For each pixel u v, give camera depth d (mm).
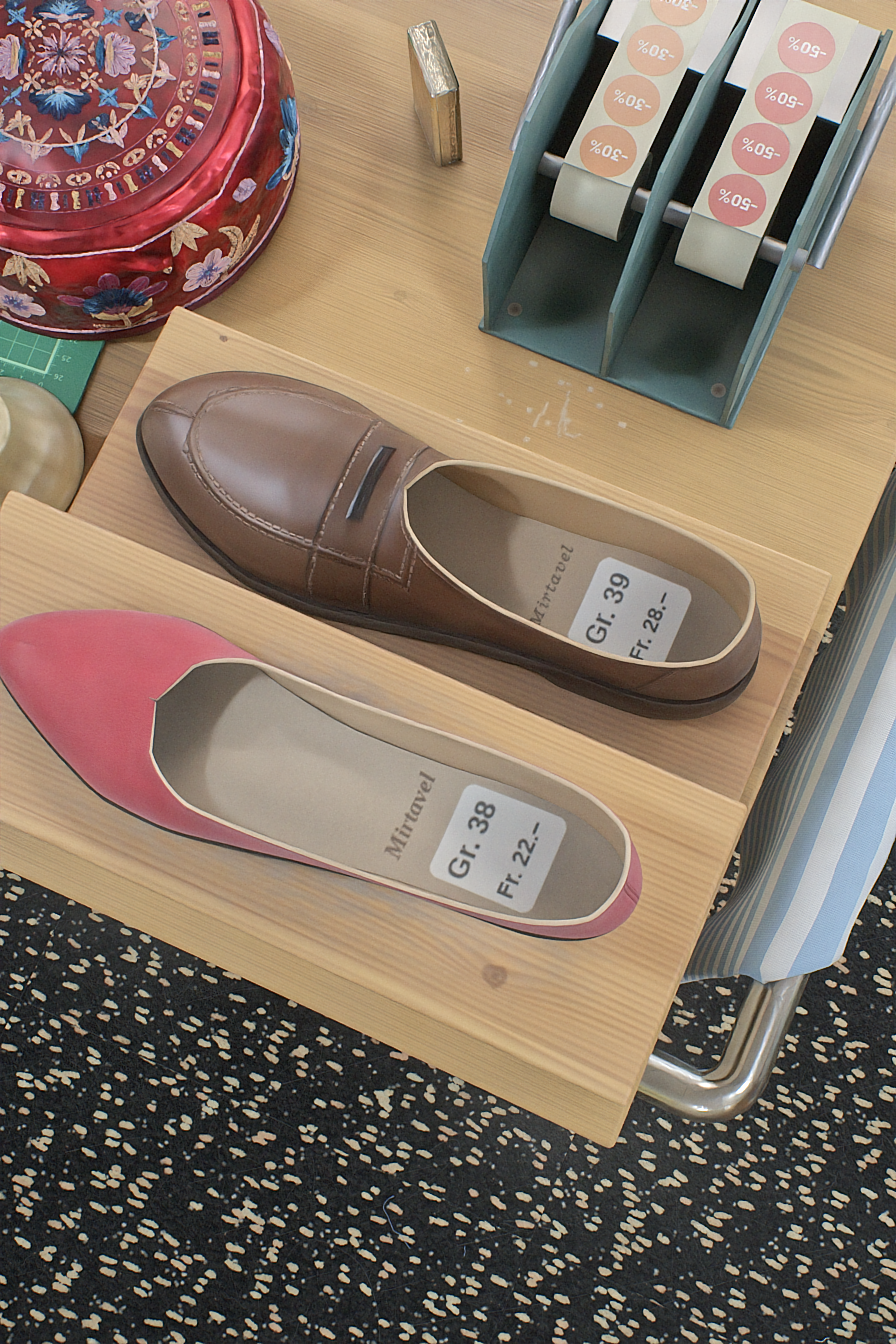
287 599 714
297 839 603
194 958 1544
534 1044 613
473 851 573
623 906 526
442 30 855
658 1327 1459
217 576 726
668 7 760
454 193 834
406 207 833
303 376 746
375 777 599
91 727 617
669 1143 1493
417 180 836
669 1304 1463
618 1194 1485
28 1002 1541
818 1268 1466
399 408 741
